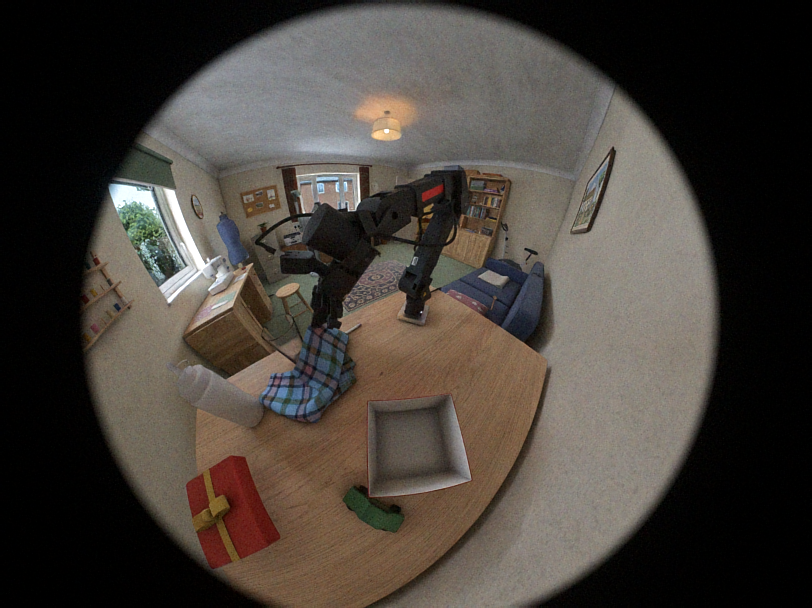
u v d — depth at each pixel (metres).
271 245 2.006
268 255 2.059
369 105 0.665
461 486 0.148
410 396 0.284
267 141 0.790
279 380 0.277
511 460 0.166
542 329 0.608
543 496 0.068
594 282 0.250
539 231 1.889
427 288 0.371
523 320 0.517
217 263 0.746
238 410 0.152
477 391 0.287
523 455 0.175
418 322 0.438
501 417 0.236
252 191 1.481
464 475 0.123
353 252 0.181
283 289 1.337
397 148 1.896
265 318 1.510
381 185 3.177
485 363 0.343
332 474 0.159
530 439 0.196
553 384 0.258
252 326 0.894
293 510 0.093
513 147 1.045
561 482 0.064
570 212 0.964
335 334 0.328
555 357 0.328
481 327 0.444
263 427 0.191
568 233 0.833
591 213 0.319
